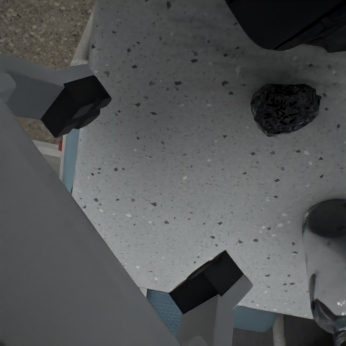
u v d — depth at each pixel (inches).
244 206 13.48
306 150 12.18
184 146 12.38
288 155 12.31
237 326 41.10
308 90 10.47
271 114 10.42
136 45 10.79
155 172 12.97
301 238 14.07
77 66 7.16
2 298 4.52
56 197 5.38
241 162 12.56
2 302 4.50
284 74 10.95
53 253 5.03
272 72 10.95
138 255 15.03
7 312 4.48
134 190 13.41
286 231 13.95
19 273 4.73
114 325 5.00
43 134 58.02
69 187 32.83
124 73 11.24
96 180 13.29
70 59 51.72
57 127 7.14
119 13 10.37
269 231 13.99
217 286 6.56
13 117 5.64
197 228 14.13
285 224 13.78
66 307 4.82
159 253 14.91
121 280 5.33
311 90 10.57
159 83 11.33
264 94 10.45
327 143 12.00
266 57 10.74
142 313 5.26
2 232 4.84
